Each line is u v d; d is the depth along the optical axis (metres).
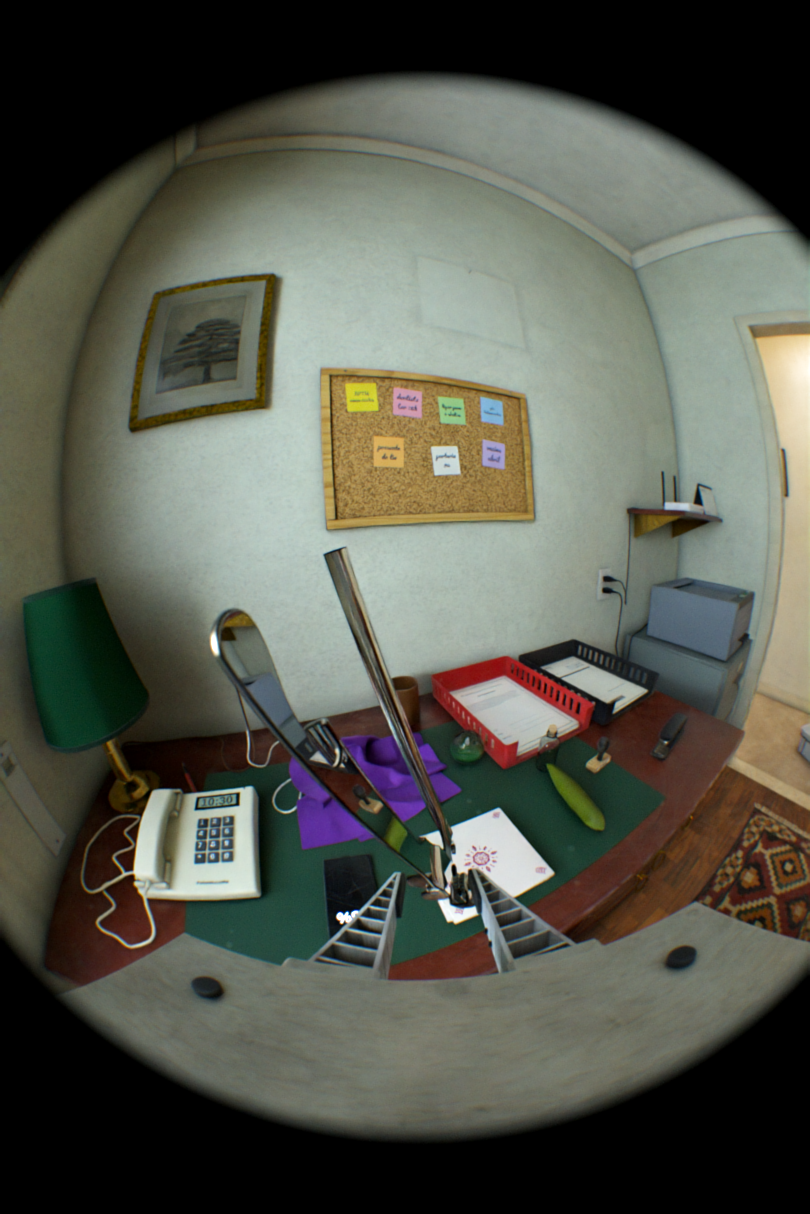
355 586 0.086
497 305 0.723
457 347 0.719
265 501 0.644
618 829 0.372
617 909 0.645
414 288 0.625
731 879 0.513
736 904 0.398
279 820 0.445
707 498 1.045
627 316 0.944
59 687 0.270
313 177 0.342
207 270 0.397
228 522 0.622
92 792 0.392
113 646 0.384
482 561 0.891
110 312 0.311
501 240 0.651
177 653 0.627
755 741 1.151
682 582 1.156
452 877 0.110
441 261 0.620
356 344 0.624
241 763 0.584
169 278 0.356
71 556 0.461
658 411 1.119
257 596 0.682
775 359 0.818
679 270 0.667
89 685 0.314
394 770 0.538
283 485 0.652
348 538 0.737
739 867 0.538
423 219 0.543
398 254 0.572
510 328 0.759
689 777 0.424
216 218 0.312
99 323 0.308
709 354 0.827
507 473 0.851
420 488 0.767
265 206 0.355
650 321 1.019
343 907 0.293
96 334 0.319
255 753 0.605
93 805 0.349
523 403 0.814
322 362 0.609
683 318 0.845
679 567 1.386
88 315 0.268
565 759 0.563
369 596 0.788
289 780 0.545
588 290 0.832
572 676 0.875
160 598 0.588
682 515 0.883
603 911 0.514
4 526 0.226
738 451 0.906
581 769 0.527
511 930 0.064
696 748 0.490
